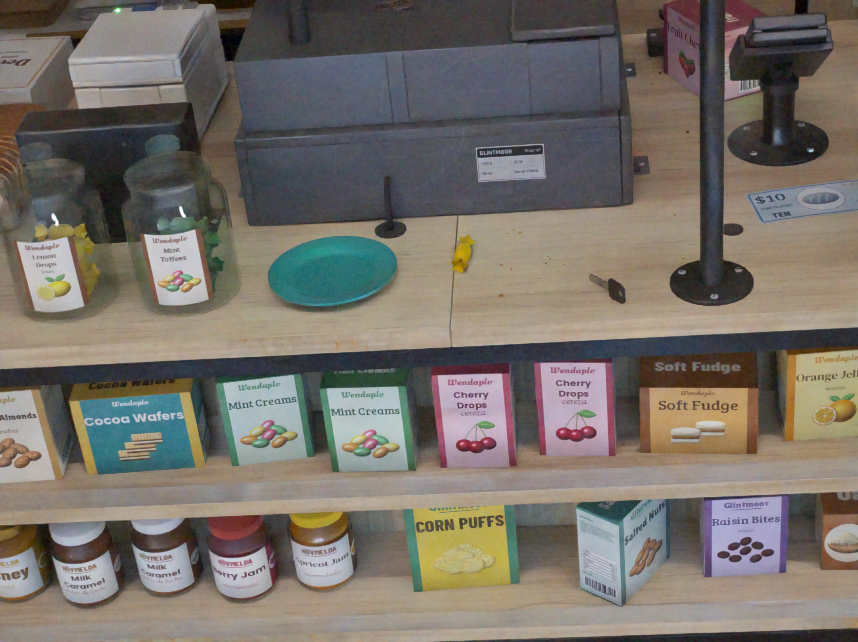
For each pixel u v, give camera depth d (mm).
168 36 1856
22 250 1537
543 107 1633
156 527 1771
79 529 1773
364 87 1631
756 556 1752
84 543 1773
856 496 1740
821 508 1739
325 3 1737
